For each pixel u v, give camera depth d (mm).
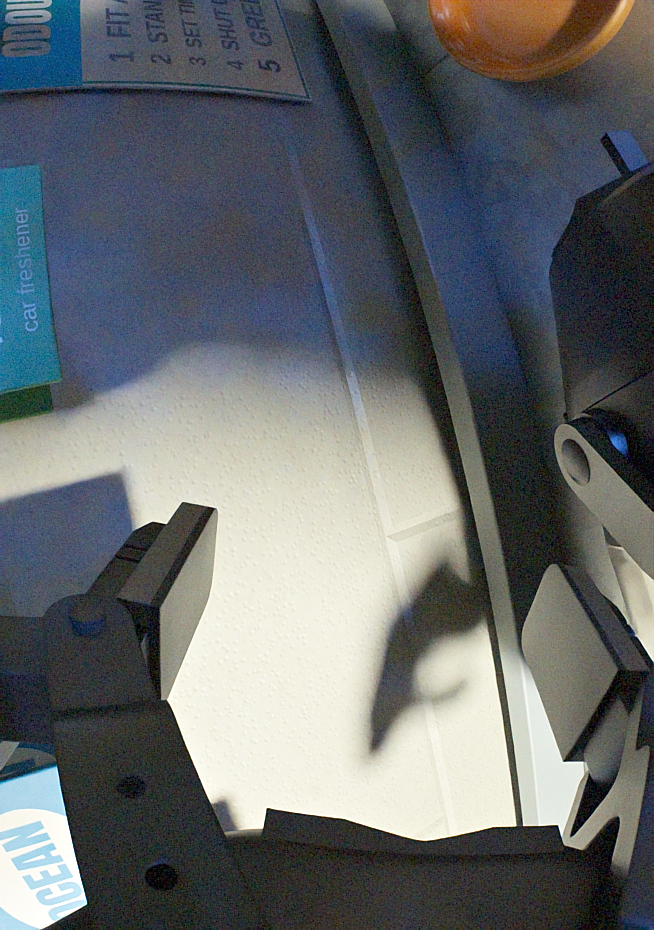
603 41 197
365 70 302
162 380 251
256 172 288
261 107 294
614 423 145
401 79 320
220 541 259
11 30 201
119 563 86
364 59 303
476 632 341
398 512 316
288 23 314
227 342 271
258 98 294
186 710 240
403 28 326
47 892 98
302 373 292
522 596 320
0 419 142
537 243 304
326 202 312
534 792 321
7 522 208
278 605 272
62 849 102
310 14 329
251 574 266
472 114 309
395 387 324
